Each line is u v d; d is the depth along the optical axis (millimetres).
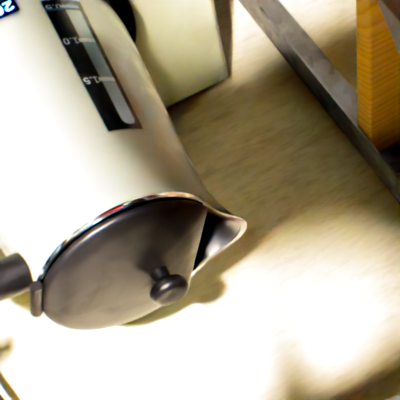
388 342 674
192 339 685
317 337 680
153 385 668
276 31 789
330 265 709
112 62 549
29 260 503
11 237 511
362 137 727
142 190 497
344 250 715
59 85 520
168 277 522
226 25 841
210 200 547
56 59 529
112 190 492
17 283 502
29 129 508
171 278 522
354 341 676
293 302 695
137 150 512
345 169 753
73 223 486
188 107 796
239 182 753
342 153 761
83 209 487
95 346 687
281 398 658
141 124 528
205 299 701
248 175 756
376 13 595
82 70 530
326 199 740
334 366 667
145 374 673
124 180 497
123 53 566
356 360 669
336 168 754
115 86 535
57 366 680
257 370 670
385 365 665
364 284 699
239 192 748
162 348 683
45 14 546
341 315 688
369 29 608
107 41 561
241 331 686
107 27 572
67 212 489
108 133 511
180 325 691
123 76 547
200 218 523
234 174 757
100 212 486
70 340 690
